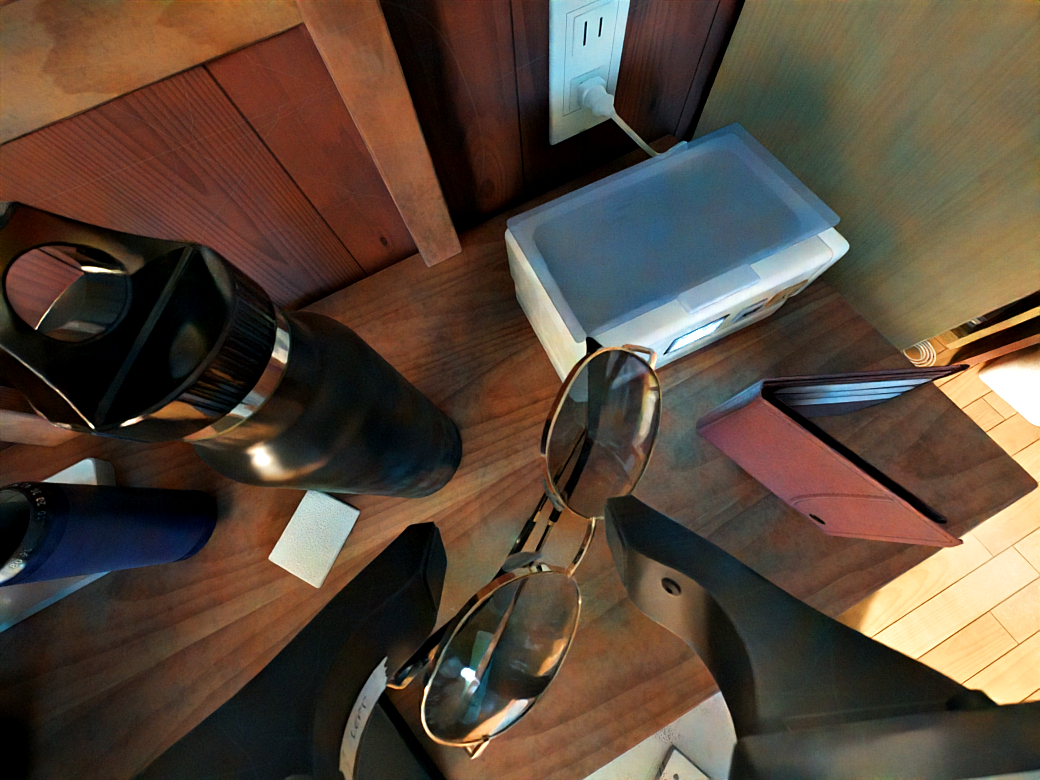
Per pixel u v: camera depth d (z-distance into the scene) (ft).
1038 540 2.817
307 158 0.850
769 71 1.021
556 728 0.733
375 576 0.306
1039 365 2.875
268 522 0.929
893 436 0.866
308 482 0.447
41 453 1.058
